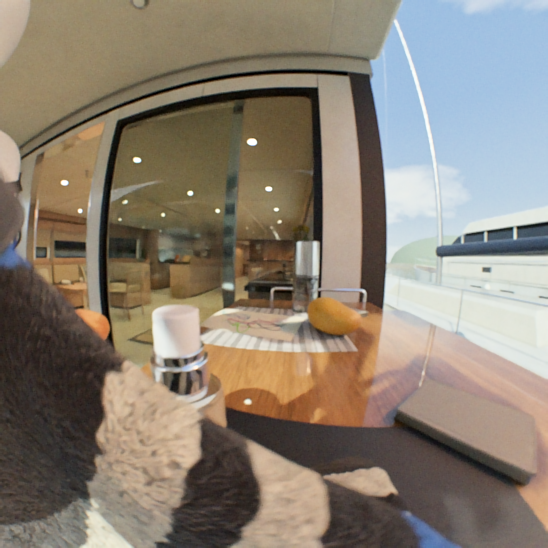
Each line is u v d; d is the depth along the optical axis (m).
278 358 0.261
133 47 0.558
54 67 0.480
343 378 0.208
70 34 0.365
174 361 0.066
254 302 0.625
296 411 0.156
